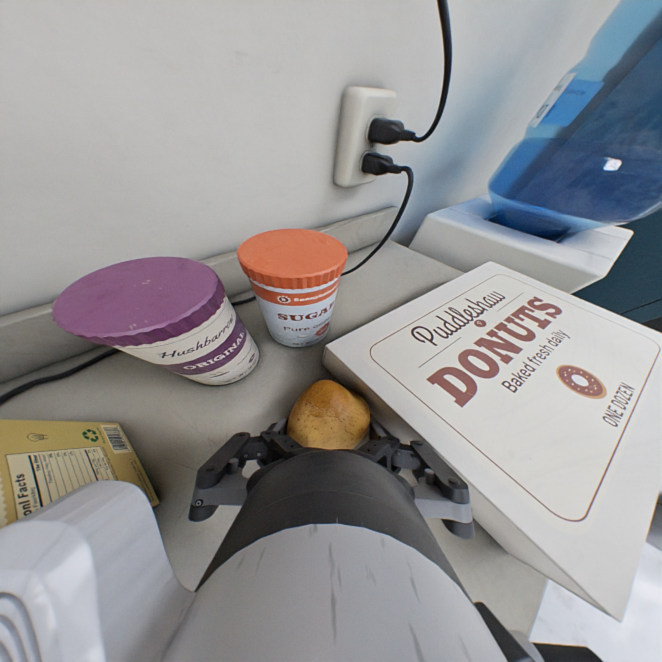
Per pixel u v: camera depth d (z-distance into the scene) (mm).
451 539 173
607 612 112
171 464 196
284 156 248
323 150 270
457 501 100
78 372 251
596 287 854
